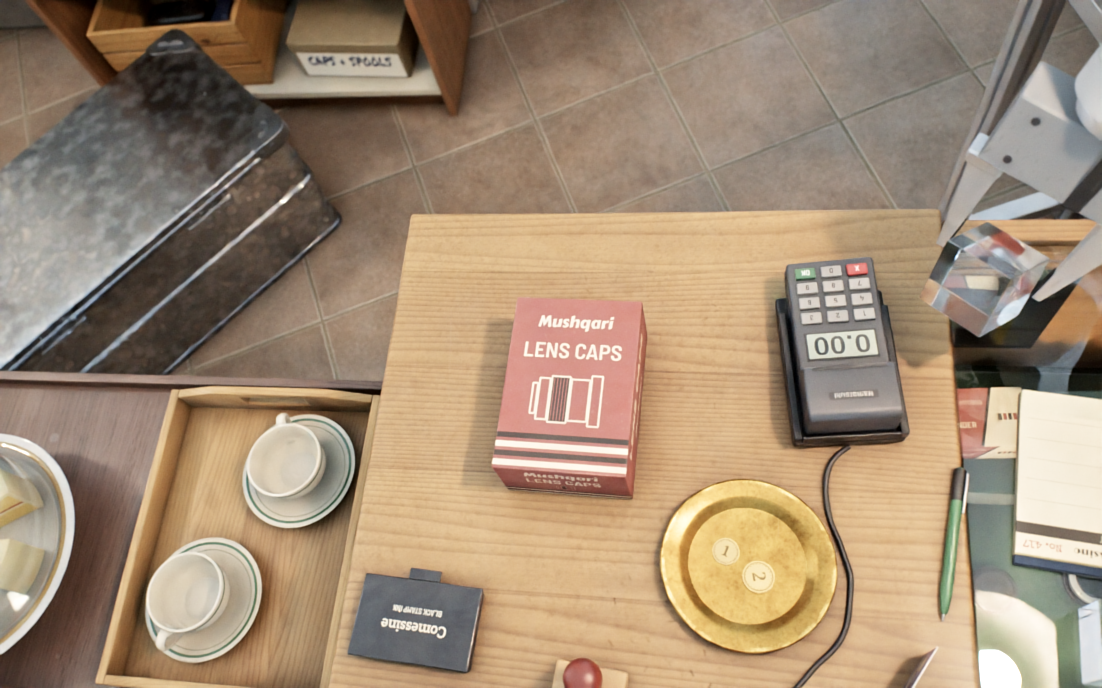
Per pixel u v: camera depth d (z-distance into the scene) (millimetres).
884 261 931
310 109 2334
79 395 1288
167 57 1991
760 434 881
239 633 1092
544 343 870
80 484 1234
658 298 954
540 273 987
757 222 971
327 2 2175
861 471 853
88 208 1861
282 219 2039
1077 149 655
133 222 1829
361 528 906
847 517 839
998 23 2118
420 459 924
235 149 1862
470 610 841
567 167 2148
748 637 800
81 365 1897
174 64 1980
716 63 2196
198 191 1835
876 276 926
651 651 820
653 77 2209
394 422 945
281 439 1161
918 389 875
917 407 869
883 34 2155
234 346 2095
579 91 2227
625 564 852
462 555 879
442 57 2129
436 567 879
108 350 1917
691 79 2190
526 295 979
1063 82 666
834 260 888
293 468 1165
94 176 1891
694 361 920
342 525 1145
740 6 2251
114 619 1105
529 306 888
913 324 901
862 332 854
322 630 1098
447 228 1028
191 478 1202
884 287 920
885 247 937
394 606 853
